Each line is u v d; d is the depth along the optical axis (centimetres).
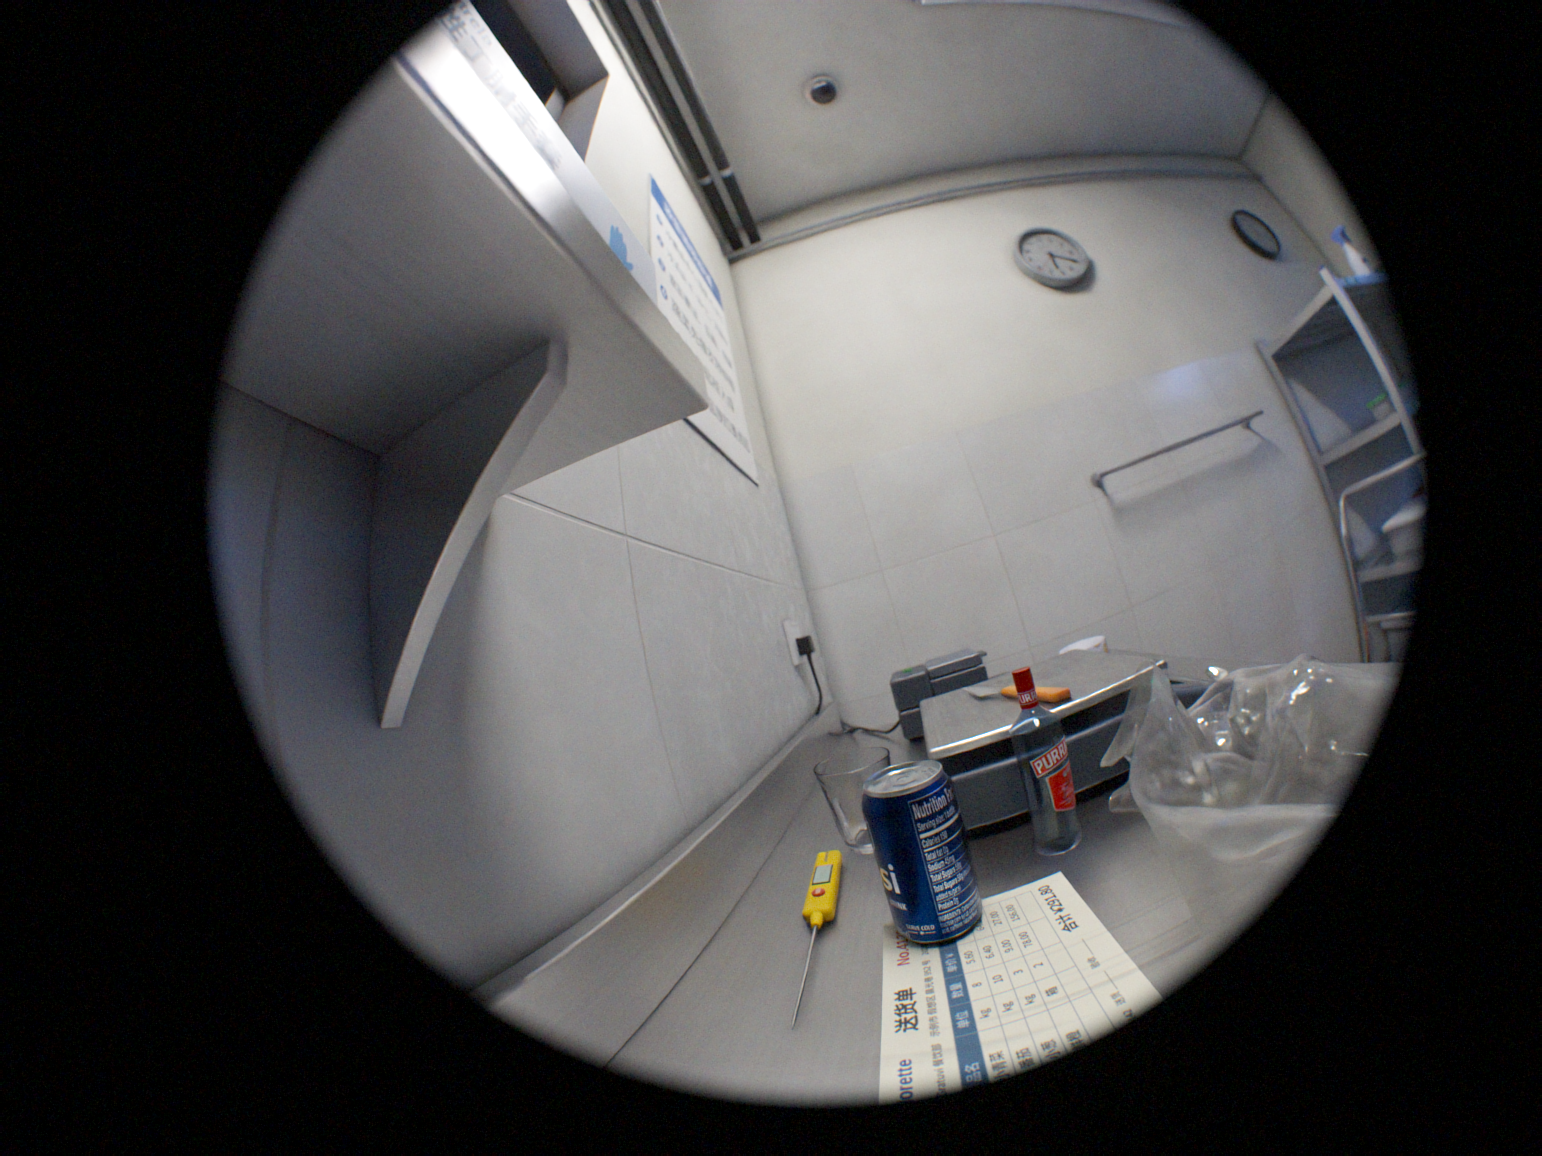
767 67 94.5
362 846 7.5
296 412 10.1
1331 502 80.8
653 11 60.3
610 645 31.3
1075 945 13.1
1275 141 92.3
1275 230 109.7
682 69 79.1
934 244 135.2
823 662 105.3
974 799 31.3
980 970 14.1
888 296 132.3
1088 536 101.5
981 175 141.9
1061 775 25.0
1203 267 113.2
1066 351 115.8
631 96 73.0
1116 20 71.7
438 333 11.3
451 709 15.8
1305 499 85.9
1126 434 105.8
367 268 7.6
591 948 13.3
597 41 54.7
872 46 91.8
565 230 10.8
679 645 42.0
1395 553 57.1
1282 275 104.5
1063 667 46.2
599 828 21.6
